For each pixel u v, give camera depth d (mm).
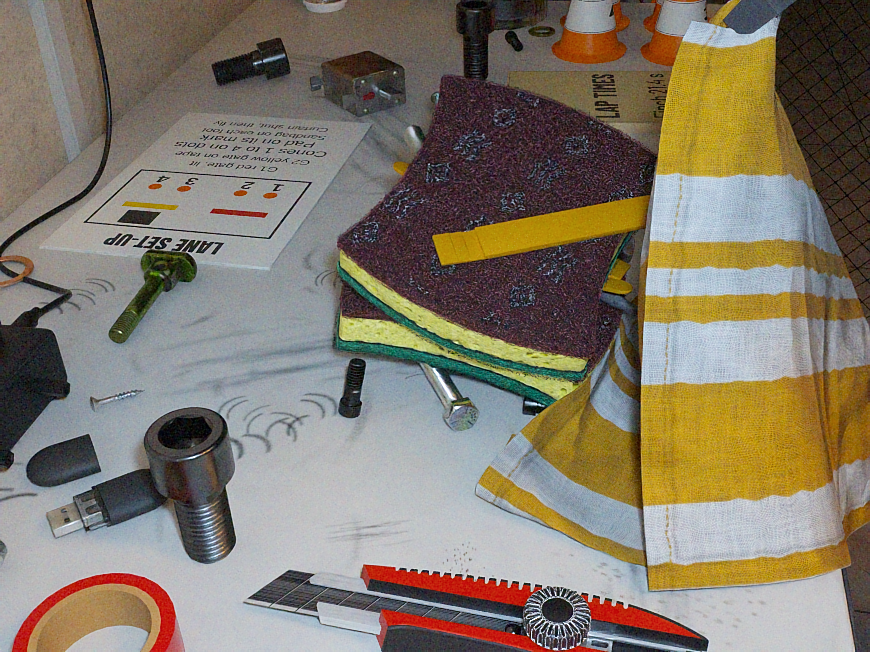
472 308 411
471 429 450
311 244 596
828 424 431
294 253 588
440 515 407
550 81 779
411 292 413
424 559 387
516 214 438
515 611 350
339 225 615
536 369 423
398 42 895
